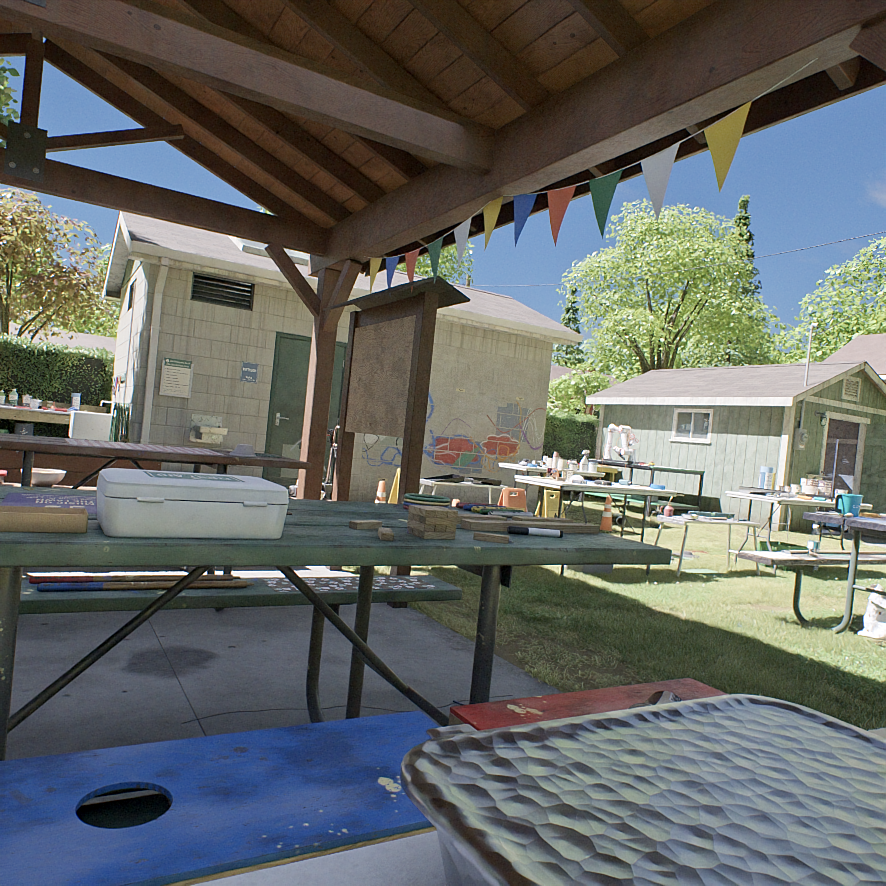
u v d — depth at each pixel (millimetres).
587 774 370
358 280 8993
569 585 4888
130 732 2095
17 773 864
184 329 7820
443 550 1352
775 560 4256
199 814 815
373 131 2897
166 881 702
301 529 1389
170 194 4516
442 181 3594
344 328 8753
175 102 4327
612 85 2529
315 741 1034
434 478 7834
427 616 3787
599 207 2640
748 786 375
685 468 13086
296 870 370
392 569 3944
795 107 2433
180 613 3388
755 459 11836
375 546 1283
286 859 764
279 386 8408
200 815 813
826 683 3257
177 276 7750
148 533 1127
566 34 2696
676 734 437
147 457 3457
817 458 11791
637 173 3074
